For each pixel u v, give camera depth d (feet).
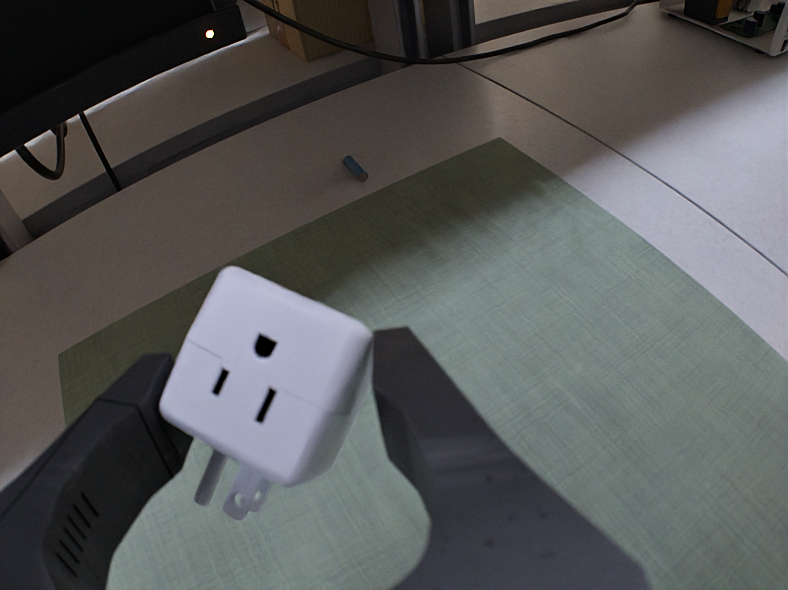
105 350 1.249
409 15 2.074
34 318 1.385
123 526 0.350
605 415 0.962
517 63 2.046
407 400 0.342
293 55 2.423
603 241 1.279
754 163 1.441
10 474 1.012
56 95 0.798
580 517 0.241
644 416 0.944
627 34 2.223
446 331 1.157
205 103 2.193
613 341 1.075
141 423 0.373
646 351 1.044
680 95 1.770
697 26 2.303
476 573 0.224
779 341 0.995
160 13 0.824
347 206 1.504
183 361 0.388
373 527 0.879
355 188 1.565
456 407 0.330
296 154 1.749
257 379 0.380
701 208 1.329
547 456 0.926
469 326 1.158
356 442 1.002
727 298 1.103
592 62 2.007
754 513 0.757
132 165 1.986
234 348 0.387
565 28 2.305
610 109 1.724
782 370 0.941
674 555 0.746
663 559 0.747
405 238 1.379
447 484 0.276
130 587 0.819
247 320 0.392
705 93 1.774
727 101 1.724
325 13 2.192
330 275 1.322
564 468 0.904
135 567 0.848
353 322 0.390
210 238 1.502
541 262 1.258
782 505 0.753
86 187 1.918
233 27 0.903
